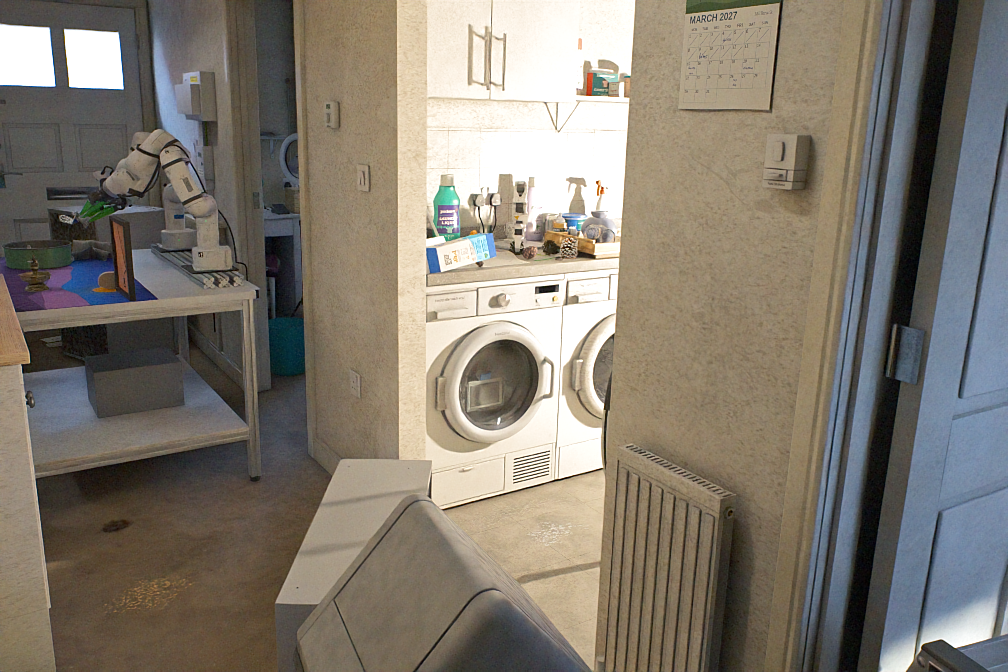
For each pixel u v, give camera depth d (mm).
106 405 3255
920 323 1337
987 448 1495
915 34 1213
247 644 2273
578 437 3334
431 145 3325
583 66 3642
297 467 3412
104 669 2157
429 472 2690
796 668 1453
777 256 1405
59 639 2273
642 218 1673
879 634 1465
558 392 3229
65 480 3238
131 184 3166
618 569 1752
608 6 3643
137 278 3259
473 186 3470
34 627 1908
